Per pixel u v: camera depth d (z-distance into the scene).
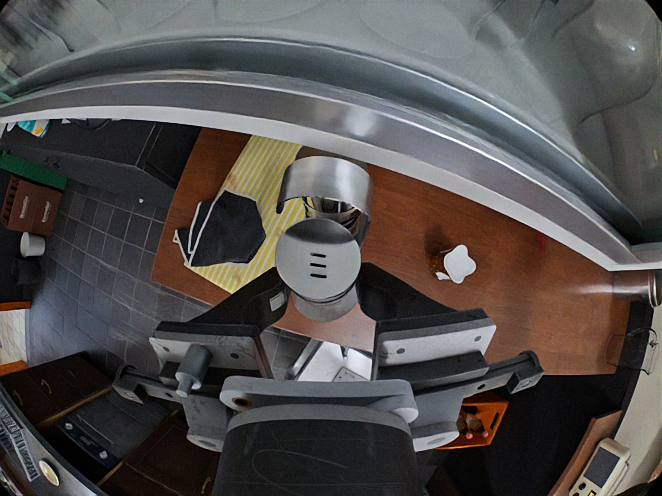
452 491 0.957
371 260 0.459
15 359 1.126
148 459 0.721
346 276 0.110
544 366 0.448
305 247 0.110
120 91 0.078
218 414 0.065
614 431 0.323
